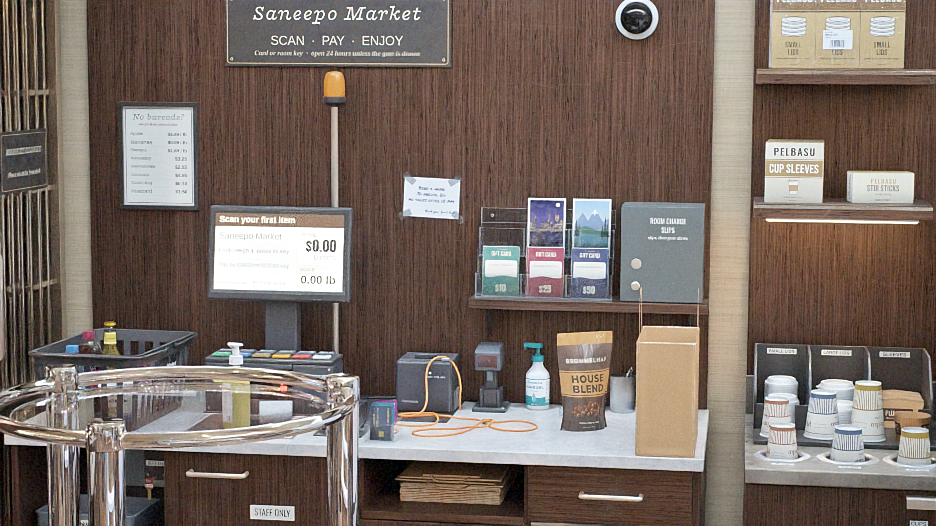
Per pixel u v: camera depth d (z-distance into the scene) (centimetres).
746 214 464.4
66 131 490.6
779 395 447.7
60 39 487.6
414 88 473.0
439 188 474.7
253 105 480.2
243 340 487.8
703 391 469.7
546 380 467.8
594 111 466.3
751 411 465.3
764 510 405.3
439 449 421.0
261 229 465.8
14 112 475.3
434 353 474.1
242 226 466.7
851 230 458.6
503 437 434.4
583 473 419.3
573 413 440.8
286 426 247.6
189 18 480.4
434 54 470.3
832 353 458.5
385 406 426.3
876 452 420.0
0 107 452.2
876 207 434.8
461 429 443.6
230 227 467.1
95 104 487.1
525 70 467.9
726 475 472.6
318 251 463.3
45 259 494.5
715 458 472.6
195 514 435.3
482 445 425.2
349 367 484.0
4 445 472.9
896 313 459.1
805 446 426.1
